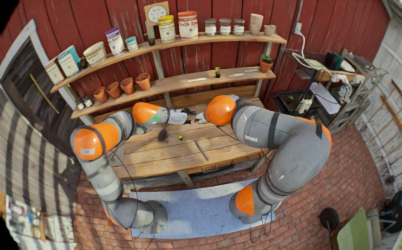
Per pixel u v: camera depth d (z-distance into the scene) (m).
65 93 0.776
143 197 0.921
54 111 1.287
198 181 1.750
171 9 0.656
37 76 0.820
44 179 0.812
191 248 1.216
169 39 0.671
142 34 0.735
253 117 0.415
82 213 1.253
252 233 1.318
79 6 0.367
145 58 0.887
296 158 0.255
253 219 0.717
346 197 1.369
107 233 1.174
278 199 0.415
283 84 1.452
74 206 1.245
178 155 1.046
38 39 0.297
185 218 0.847
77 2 0.335
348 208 1.243
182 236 0.763
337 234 0.722
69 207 1.125
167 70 1.027
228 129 1.186
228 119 0.559
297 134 0.293
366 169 1.572
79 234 1.015
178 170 0.986
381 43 0.870
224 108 0.545
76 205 1.301
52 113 1.236
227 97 0.587
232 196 0.938
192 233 0.781
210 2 0.670
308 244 1.087
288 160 0.265
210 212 0.879
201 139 1.131
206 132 1.169
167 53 0.911
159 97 1.220
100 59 0.602
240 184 1.001
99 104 0.861
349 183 1.502
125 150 1.056
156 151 1.062
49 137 1.092
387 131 1.233
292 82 1.450
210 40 0.702
